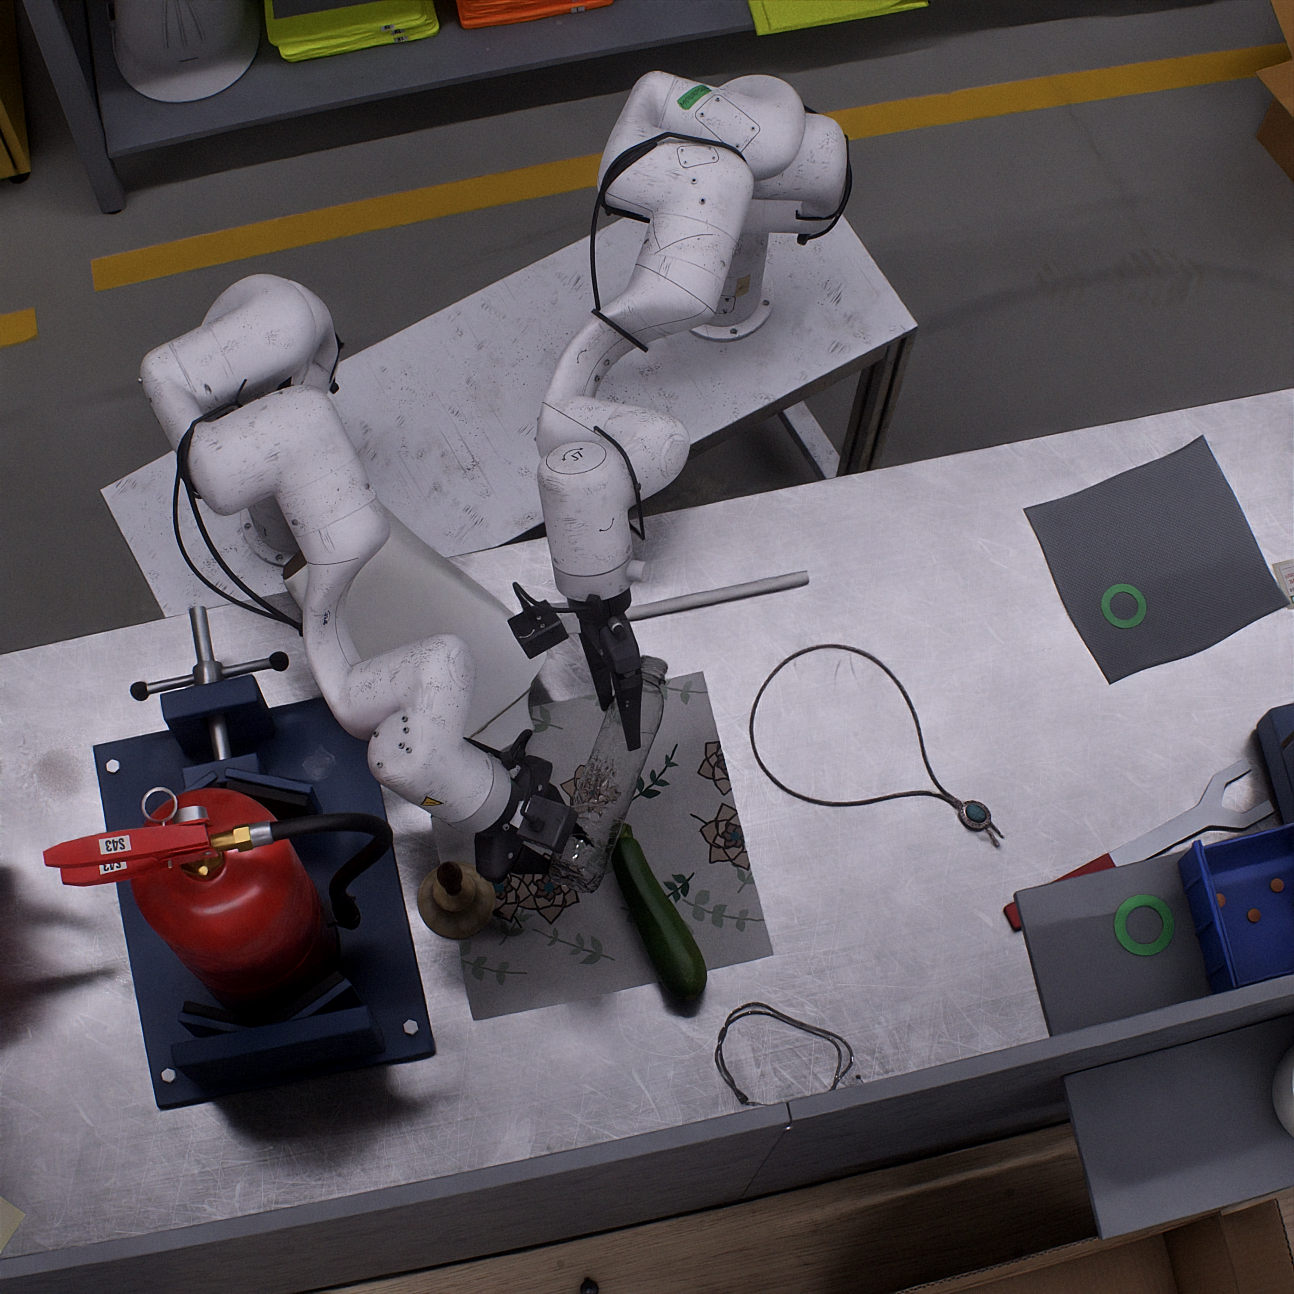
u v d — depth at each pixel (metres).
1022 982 2.493
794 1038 2.471
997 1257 2.403
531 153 3.736
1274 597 2.628
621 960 2.492
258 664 2.462
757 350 2.853
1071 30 3.832
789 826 2.540
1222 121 3.787
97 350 3.621
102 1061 2.447
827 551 2.635
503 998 2.477
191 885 2.061
